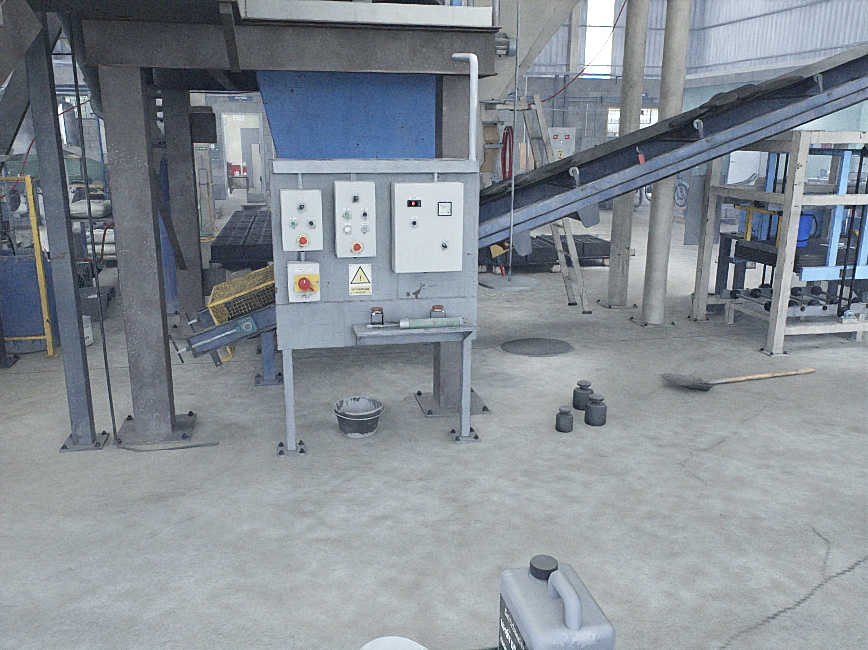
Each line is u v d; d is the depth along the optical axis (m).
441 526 3.381
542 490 3.726
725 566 3.085
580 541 3.265
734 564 3.100
